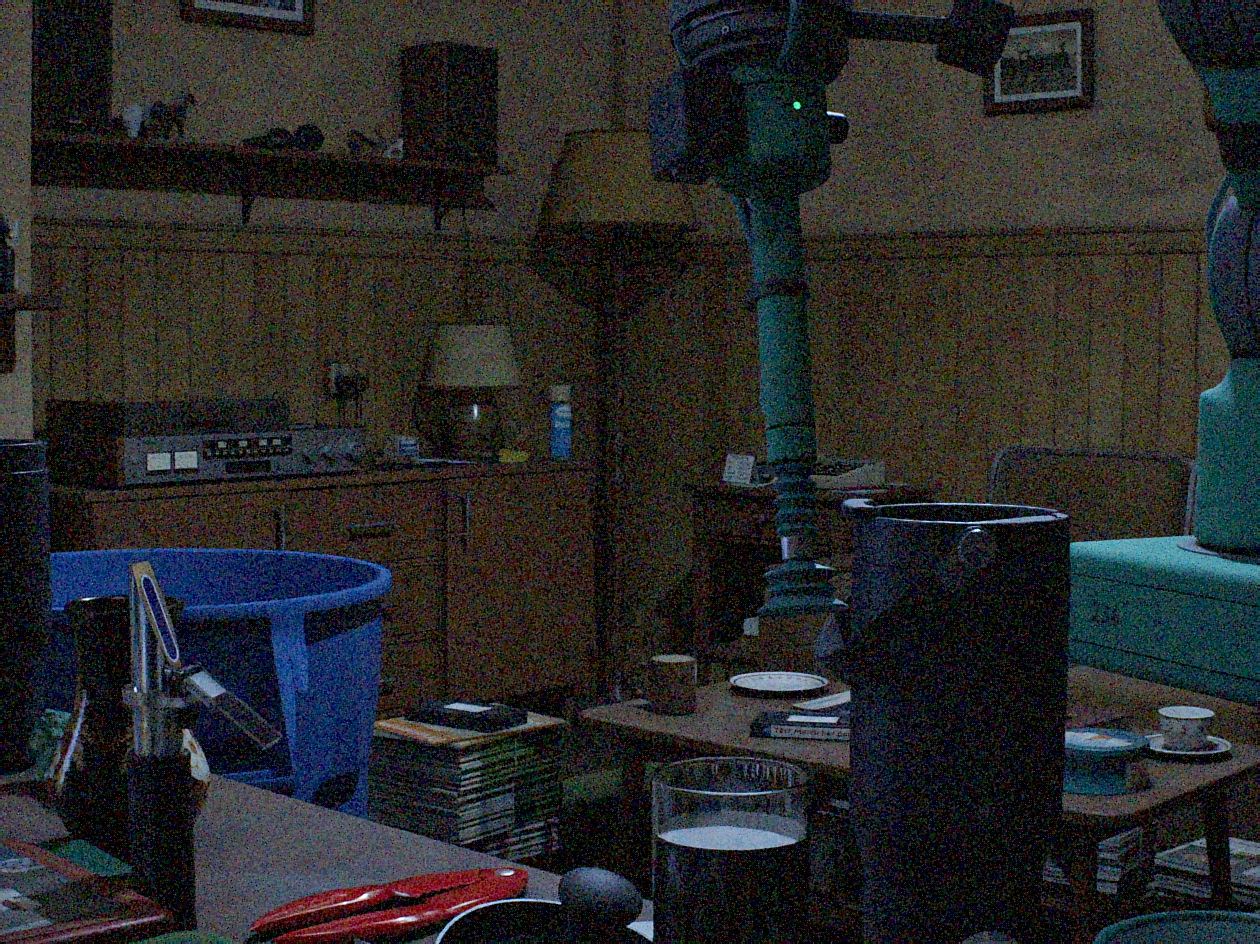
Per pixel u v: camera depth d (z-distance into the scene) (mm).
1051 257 4665
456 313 5254
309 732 2230
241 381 4748
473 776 3091
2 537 1268
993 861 762
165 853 886
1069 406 4657
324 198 4913
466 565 4682
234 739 2174
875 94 5019
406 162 4830
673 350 5563
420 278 5152
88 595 2647
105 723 1079
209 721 2141
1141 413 4518
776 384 674
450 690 4668
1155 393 4489
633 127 5636
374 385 5060
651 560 5675
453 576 4653
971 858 760
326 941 926
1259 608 1040
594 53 5595
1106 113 4542
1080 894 2574
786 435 670
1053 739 770
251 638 2159
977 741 753
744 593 5429
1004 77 4726
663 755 3131
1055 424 4688
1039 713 762
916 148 4939
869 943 798
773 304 678
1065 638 775
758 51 681
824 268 5161
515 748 3165
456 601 4665
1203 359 4394
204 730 2139
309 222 4883
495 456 5084
